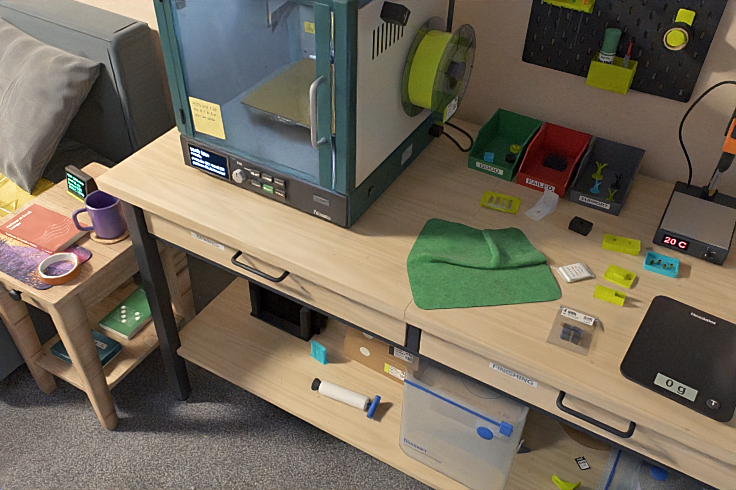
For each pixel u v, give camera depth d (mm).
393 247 1328
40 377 1949
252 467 1844
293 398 1753
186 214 1385
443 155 1576
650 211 1438
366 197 1363
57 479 1806
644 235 1378
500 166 1488
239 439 1907
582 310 1215
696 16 1313
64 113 1968
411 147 1486
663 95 1427
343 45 1092
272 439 1910
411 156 1507
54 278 1543
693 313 1193
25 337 1843
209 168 1440
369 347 1776
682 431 1037
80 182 1755
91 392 1803
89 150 2233
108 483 1800
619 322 1196
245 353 1860
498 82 1612
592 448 1669
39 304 1657
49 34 2031
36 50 1982
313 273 1274
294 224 1372
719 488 1134
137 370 2077
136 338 1977
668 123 1468
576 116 1563
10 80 1972
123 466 1838
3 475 1812
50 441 1889
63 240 1643
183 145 1447
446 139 1628
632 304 1230
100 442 1890
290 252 1308
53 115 1951
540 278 1270
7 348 1919
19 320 1802
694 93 1407
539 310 1212
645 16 1357
